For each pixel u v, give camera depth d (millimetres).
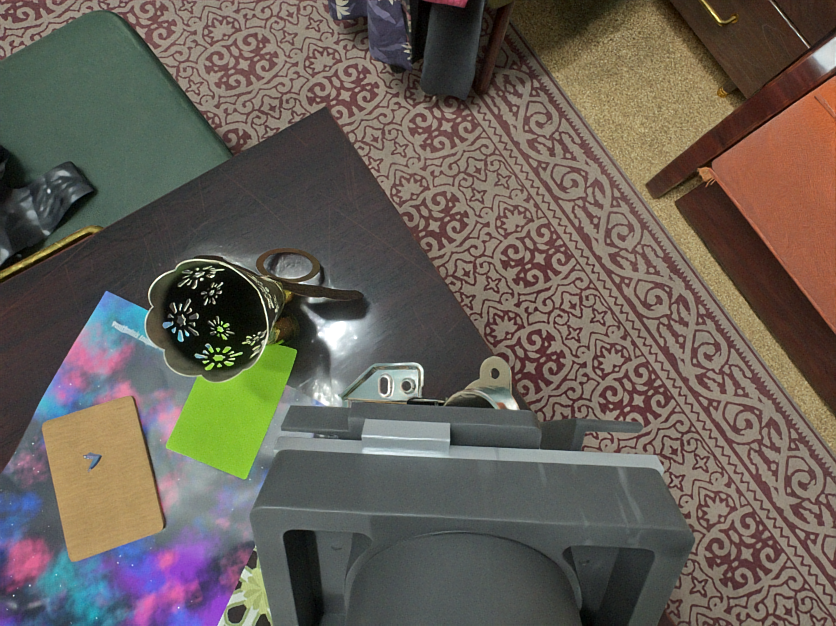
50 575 362
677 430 1005
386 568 102
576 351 1018
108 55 619
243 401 389
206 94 1060
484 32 1123
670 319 1041
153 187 593
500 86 1104
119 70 616
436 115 1084
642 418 1004
